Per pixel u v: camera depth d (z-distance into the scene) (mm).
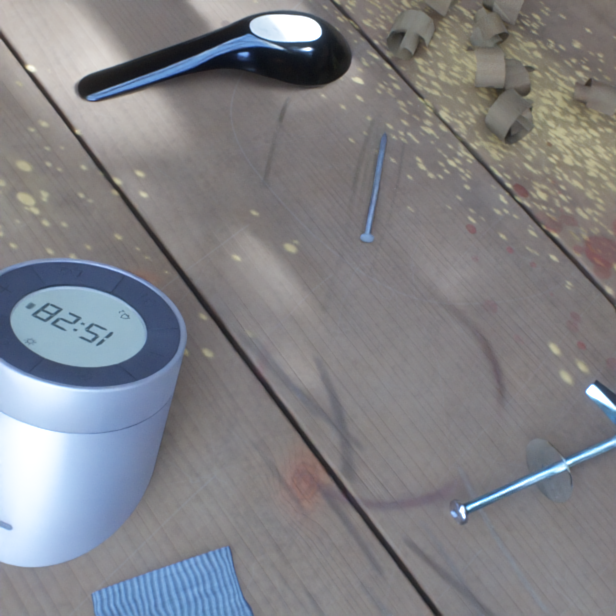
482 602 403
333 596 399
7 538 386
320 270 465
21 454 361
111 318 387
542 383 449
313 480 420
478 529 416
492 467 429
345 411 435
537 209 490
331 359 445
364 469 424
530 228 485
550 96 522
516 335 458
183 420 427
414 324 457
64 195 472
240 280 459
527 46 537
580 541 418
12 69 502
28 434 355
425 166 497
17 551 389
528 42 537
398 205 485
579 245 483
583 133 513
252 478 418
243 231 471
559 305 467
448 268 471
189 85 507
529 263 476
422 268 470
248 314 452
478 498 403
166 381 368
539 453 417
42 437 355
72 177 477
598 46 541
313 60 499
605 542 419
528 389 447
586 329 463
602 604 407
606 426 442
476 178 496
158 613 388
